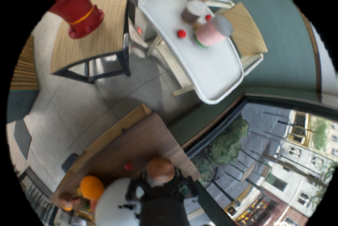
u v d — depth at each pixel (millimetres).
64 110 611
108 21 234
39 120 432
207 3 218
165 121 1042
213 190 1796
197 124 779
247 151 1935
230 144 674
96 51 265
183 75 716
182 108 1078
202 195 319
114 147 223
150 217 81
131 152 242
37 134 421
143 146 250
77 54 229
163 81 943
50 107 511
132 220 111
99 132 816
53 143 574
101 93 755
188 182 177
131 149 240
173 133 860
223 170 1690
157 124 251
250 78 727
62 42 160
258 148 2261
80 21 132
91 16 154
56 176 590
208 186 1541
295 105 316
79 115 700
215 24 140
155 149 264
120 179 236
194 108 1073
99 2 154
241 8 220
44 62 314
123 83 814
